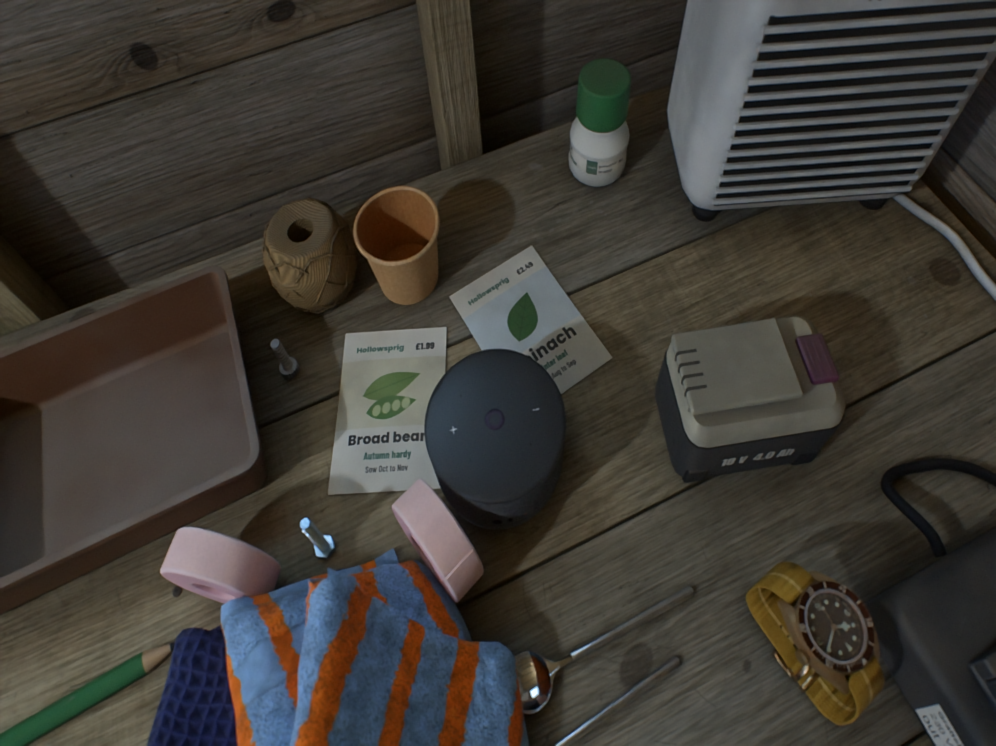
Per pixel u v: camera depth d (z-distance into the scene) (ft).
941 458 1.400
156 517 1.313
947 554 1.233
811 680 1.205
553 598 1.317
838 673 1.042
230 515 1.438
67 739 1.234
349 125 1.866
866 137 1.519
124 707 1.256
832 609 1.098
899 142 1.525
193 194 1.817
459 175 1.922
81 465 1.508
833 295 1.646
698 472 1.378
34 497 1.474
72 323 1.511
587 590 1.321
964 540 1.332
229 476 1.303
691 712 1.204
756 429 1.263
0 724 1.252
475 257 1.765
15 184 1.594
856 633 1.078
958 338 1.566
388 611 1.139
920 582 1.167
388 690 1.048
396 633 1.124
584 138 1.769
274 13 1.558
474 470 1.231
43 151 1.565
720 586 1.312
